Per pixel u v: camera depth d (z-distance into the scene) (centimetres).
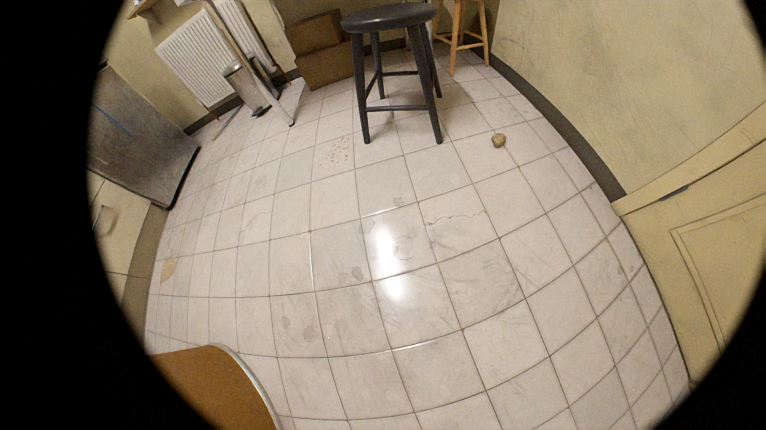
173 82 51.5
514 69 85.0
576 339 26.9
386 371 26.2
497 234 47.4
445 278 41.1
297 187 56.8
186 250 34.7
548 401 17.8
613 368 18.3
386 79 96.4
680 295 18.9
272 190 55.7
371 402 20.4
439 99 83.2
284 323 30.1
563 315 31.8
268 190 55.7
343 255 44.1
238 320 26.6
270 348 24.5
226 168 62.2
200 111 80.3
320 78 92.1
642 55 26.6
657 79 25.0
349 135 71.1
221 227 44.3
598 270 37.1
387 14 34.6
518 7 63.0
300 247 44.3
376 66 64.8
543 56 63.3
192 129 84.3
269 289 35.1
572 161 61.2
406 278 41.2
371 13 38.2
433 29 91.3
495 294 37.8
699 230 17.6
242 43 64.5
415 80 94.2
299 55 78.6
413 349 30.1
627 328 24.1
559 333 29.0
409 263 43.5
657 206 31.1
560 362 24.0
